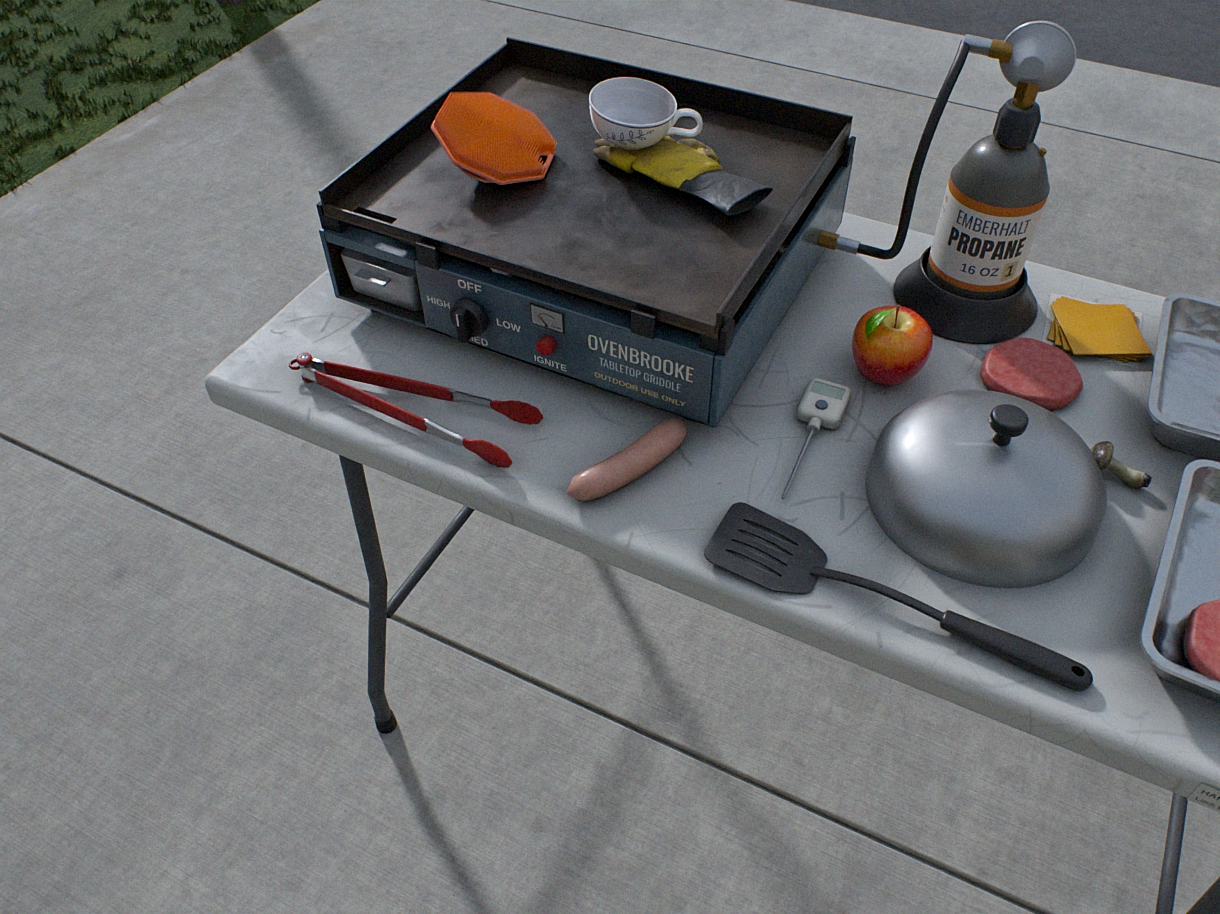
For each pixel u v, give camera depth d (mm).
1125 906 1422
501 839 1498
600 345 998
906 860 1470
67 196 2678
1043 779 1552
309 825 1514
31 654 1720
